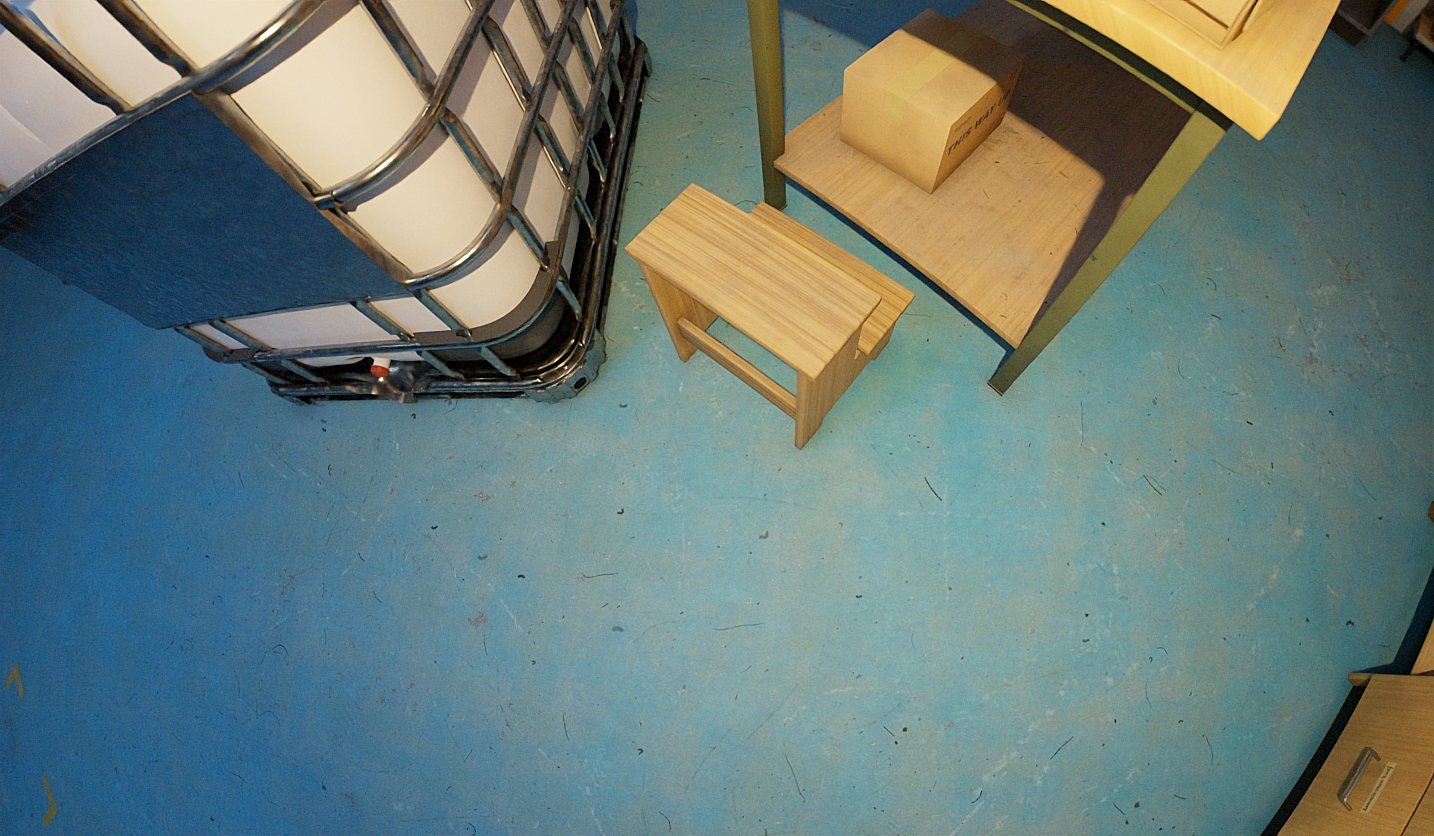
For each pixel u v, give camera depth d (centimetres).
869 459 114.9
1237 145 123.2
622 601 114.1
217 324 92.9
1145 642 95.6
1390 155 114.3
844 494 113.7
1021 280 100.9
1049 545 104.4
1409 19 121.4
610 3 122.8
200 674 123.6
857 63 97.2
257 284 75.2
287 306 83.0
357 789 109.6
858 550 110.2
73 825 115.4
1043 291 99.7
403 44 52.4
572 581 116.7
